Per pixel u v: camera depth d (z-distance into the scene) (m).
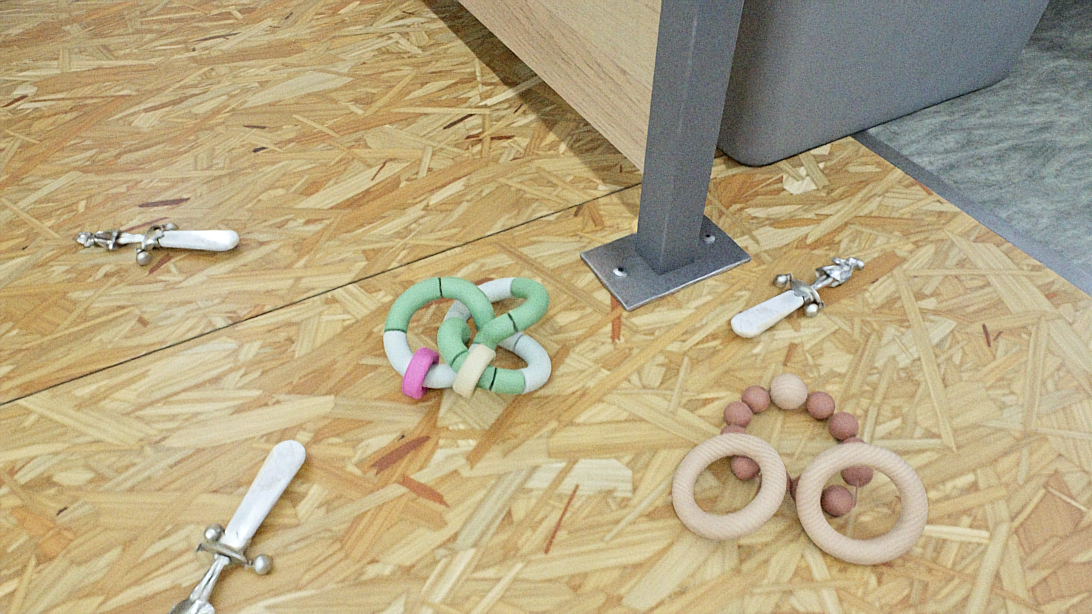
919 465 0.374
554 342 0.433
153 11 0.758
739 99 0.528
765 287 0.467
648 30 0.393
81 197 0.532
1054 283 0.470
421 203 0.528
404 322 0.405
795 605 0.323
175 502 0.358
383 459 0.376
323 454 0.378
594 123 0.486
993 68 0.628
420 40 0.711
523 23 0.530
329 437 0.385
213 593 0.327
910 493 0.323
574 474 0.370
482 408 0.399
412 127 0.600
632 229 0.507
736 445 0.355
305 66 0.674
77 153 0.573
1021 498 0.361
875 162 0.566
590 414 0.396
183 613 0.311
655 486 0.365
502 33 0.571
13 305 0.454
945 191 0.539
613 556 0.339
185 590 0.327
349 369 0.418
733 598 0.325
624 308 0.451
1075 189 0.542
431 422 0.392
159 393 0.406
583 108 0.493
